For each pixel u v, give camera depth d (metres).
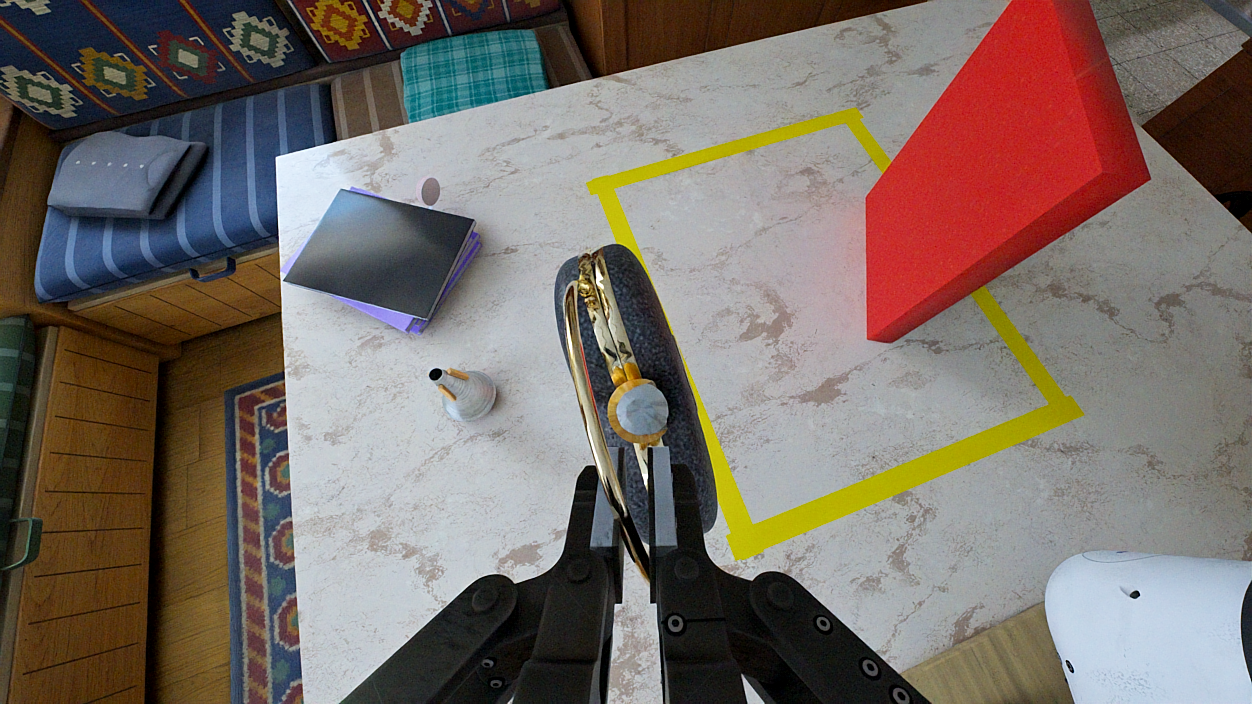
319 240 0.606
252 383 1.320
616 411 0.174
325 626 0.463
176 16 1.032
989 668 0.442
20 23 0.947
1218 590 0.243
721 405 0.560
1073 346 0.596
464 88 1.120
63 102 1.089
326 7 1.127
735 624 0.082
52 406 0.999
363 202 0.629
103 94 1.103
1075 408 0.562
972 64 0.462
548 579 0.091
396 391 0.564
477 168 0.707
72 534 0.956
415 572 0.484
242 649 1.060
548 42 1.312
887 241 0.588
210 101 1.229
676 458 0.182
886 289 0.566
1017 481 0.527
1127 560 0.301
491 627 0.078
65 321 1.075
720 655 0.072
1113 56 1.949
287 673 1.042
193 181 1.100
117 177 1.022
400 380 0.569
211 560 1.138
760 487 0.522
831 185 0.700
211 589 1.112
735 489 0.521
